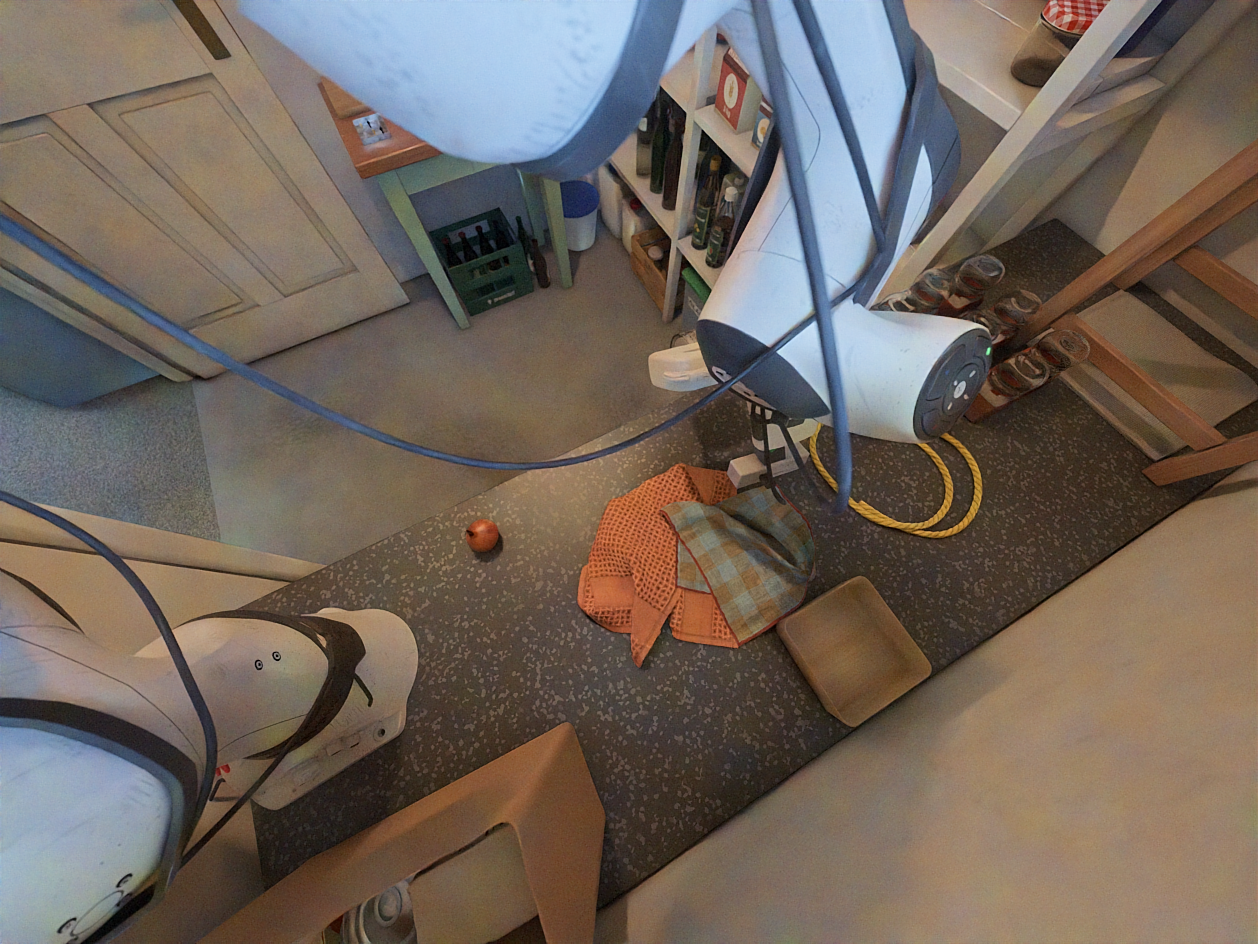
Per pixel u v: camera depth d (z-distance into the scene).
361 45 0.089
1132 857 0.223
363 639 0.442
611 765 0.468
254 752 0.333
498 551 0.557
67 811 0.160
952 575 0.544
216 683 0.259
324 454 1.596
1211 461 0.531
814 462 0.599
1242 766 0.236
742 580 0.537
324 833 0.446
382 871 0.257
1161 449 0.602
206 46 1.028
